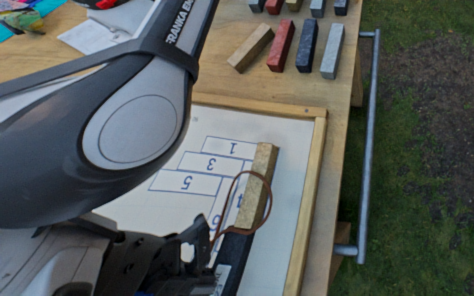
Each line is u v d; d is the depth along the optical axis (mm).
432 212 1032
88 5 520
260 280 337
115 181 162
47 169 143
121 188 170
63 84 175
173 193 401
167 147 189
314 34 595
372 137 556
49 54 597
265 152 411
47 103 151
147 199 398
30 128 144
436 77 1453
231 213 384
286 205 392
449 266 918
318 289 338
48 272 184
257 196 369
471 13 1745
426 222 1008
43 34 637
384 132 1264
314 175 405
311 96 531
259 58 588
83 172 149
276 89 540
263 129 473
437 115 1315
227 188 406
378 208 1046
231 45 611
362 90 1335
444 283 891
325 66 532
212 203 392
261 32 587
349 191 1091
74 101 155
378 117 1314
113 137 159
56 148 145
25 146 142
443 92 1394
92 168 151
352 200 1067
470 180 1107
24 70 571
